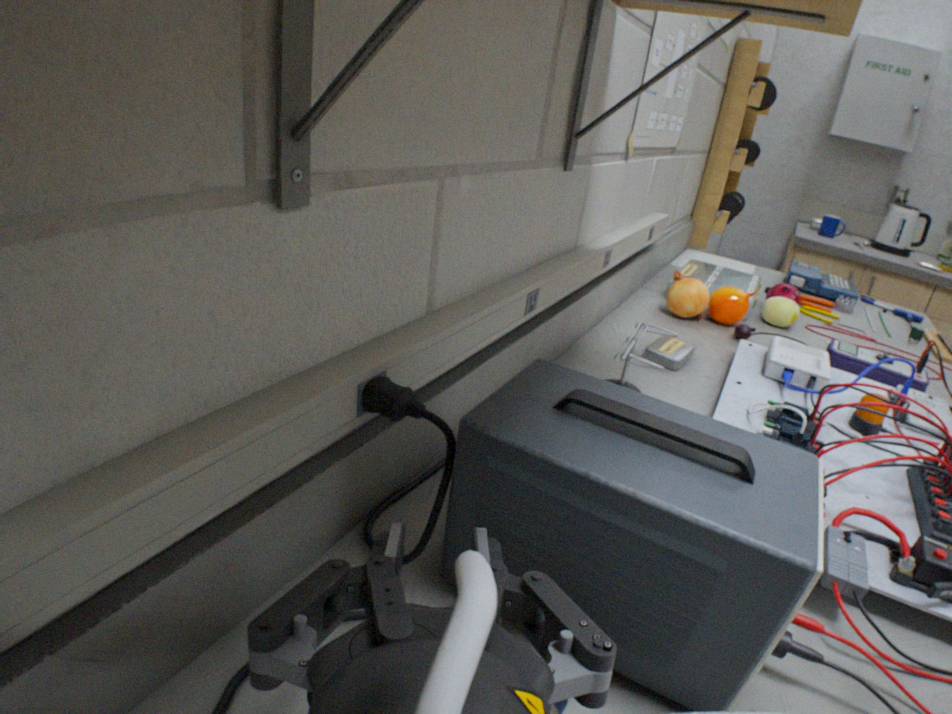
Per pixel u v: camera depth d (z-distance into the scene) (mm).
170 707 324
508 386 422
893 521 538
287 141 308
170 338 295
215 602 359
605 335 986
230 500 330
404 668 141
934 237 2460
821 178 2653
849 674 367
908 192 2431
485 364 628
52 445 253
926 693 383
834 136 2556
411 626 185
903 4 2187
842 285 1421
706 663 338
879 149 2472
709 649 333
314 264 373
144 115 240
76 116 214
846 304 1332
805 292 1463
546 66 567
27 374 232
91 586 258
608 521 339
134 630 303
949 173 2343
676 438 360
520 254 672
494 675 145
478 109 484
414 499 536
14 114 192
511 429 368
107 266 251
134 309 271
